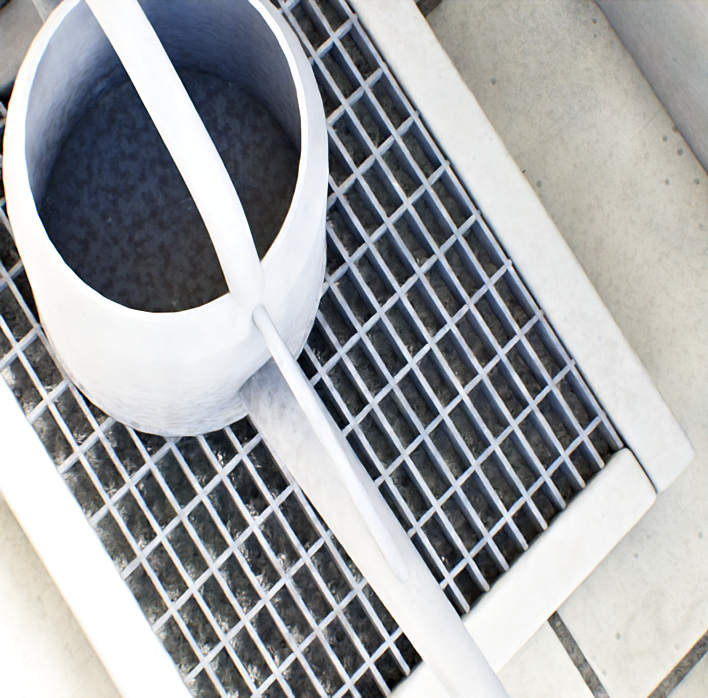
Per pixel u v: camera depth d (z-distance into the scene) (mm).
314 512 1048
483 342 1064
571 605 1134
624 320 1163
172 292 1029
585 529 1029
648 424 1041
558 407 1054
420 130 1061
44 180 1013
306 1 1071
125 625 1000
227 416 1007
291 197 1042
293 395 923
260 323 836
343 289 1068
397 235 1050
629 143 1180
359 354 1063
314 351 1061
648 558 1142
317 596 1041
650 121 1183
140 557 1012
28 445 1010
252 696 1007
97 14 748
